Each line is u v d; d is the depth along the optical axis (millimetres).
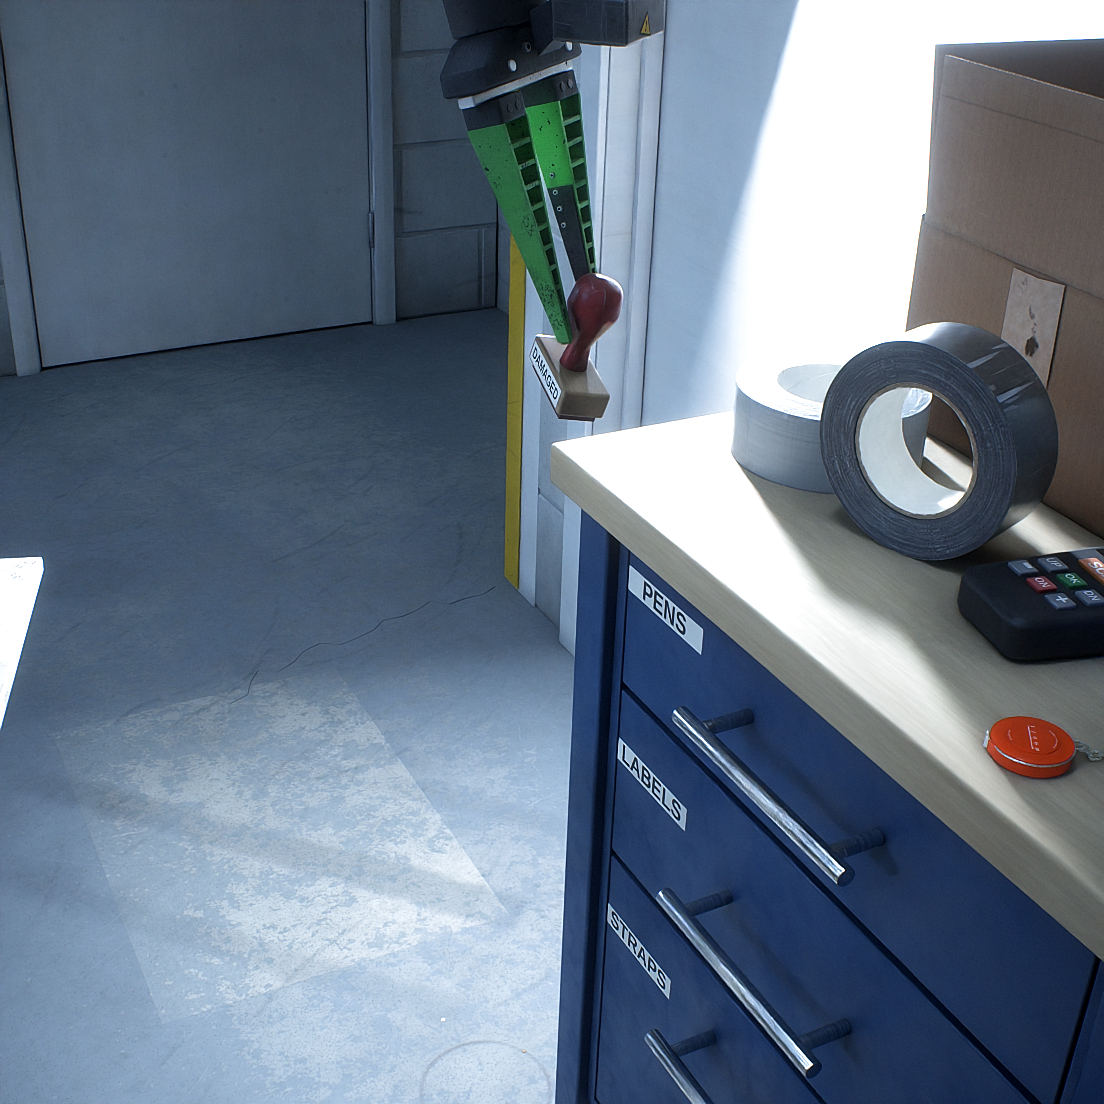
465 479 3063
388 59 3565
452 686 2386
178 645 2467
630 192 2130
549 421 2415
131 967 1812
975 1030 769
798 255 1863
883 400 886
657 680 1013
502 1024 1752
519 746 2247
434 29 3600
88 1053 1688
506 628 2548
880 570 875
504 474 3090
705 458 1007
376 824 2073
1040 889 658
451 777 2174
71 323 3506
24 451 3119
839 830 849
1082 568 827
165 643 2471
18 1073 1657
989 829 683
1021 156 919
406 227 3795
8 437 3180
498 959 1847
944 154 984
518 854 2026
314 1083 1663
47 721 2263
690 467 994
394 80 3610
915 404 970
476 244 3907
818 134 1780
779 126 1845
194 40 3353
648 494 955
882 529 898
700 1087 994
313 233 3688
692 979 1052
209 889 1942
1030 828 665
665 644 993
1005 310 961
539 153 801
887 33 1635
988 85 933
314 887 1953
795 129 1818
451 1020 1755
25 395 3387
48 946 1838
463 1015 1762
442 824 2078
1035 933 713
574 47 786
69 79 3266
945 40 1557
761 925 950
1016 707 751
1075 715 746
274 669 2412
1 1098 1625
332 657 2450
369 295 3832
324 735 2256
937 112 995
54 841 2016
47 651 2437
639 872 1097
